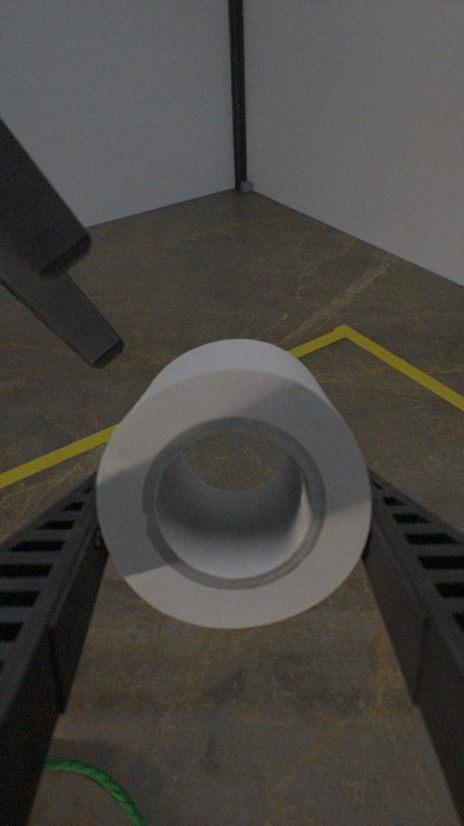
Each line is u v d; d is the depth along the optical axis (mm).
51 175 1056
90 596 116
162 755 408
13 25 913
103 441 660
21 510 585
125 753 409
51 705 93
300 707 429
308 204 1135
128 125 1089
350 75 936
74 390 736
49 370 771
